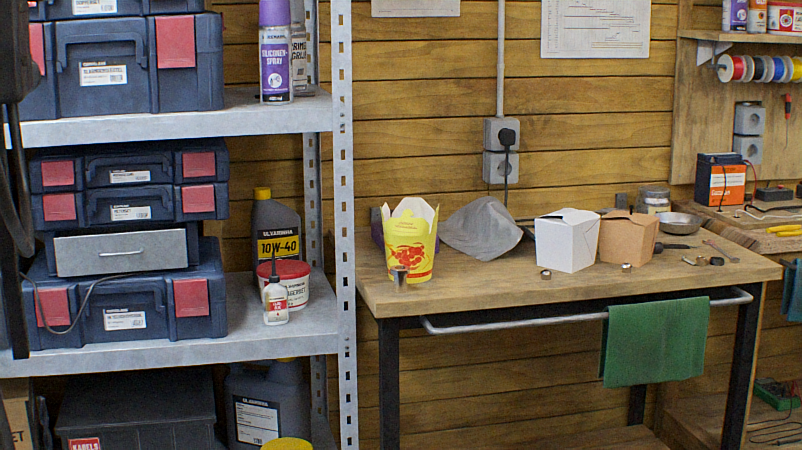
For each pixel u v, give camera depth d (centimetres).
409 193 220.0
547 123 223.6
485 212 199.6
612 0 218.2
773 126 236.5
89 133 154.0
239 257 218.9
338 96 162.3
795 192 234.7
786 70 217.6
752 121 232.6
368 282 176.4
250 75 208.2
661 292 183.2
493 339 235.8
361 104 211.5
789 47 231.4
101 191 162.8
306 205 212.4
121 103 157.6
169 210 166.2
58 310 162.1
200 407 189.1
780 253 201.6
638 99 227.6
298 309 186.8
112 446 182.8
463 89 216.2
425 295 168.7
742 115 229.8
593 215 184.2
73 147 169.6
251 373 205.9
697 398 251.7
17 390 177.9
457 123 218.2
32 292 160.4
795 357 262.4
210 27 155.8
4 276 57.6
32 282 161.6
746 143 231.9
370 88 211.0
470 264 187.6
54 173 158.3
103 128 154.3
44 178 158.0
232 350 170.6
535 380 242.0
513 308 176.1
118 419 182.7
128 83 157.0
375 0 205.0
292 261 192.4
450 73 214.5
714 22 227.0
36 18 149.1
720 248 195.7
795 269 196.5
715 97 229.9
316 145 209.2
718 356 254.8
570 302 178.7
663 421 246.5
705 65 226.9
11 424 175.2
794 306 197.4
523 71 218.6
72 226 163.4
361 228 216.4
